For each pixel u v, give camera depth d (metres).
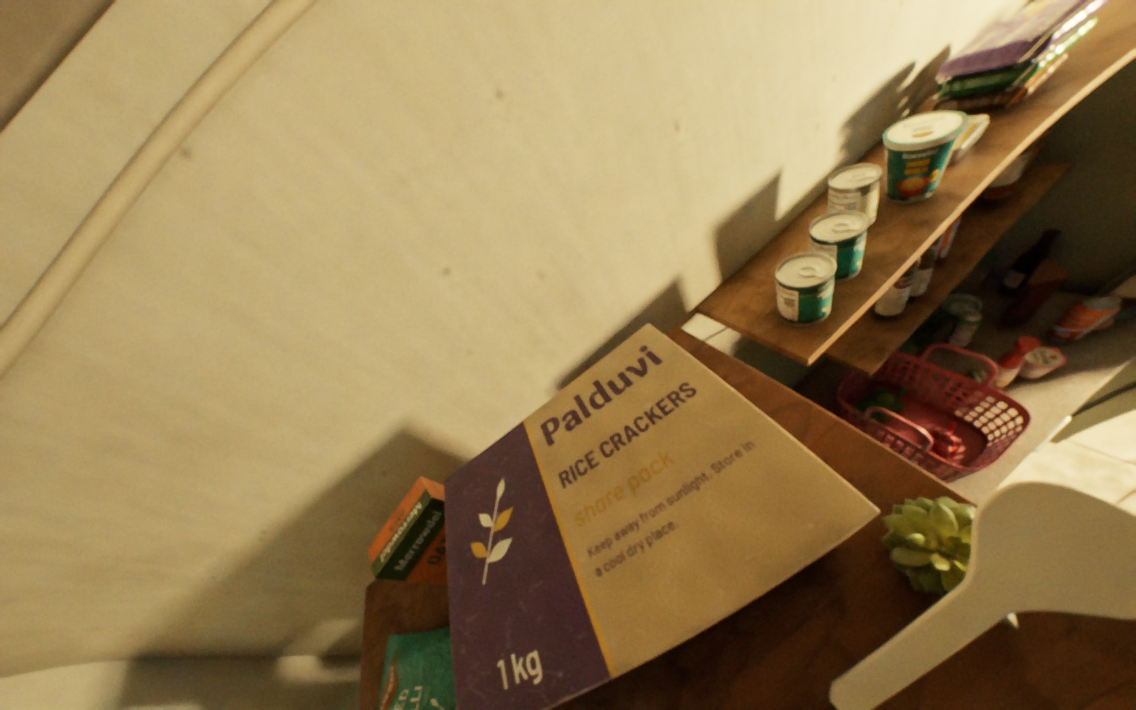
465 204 0.305
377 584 0.494
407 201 0.282
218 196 0.220
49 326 0.207
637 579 0.171
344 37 0.203
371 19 0.203
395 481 0.463
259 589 0.466
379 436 0.408
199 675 0.478
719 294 0.516
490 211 0.318
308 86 0.210
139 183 0.186
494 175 0.301
